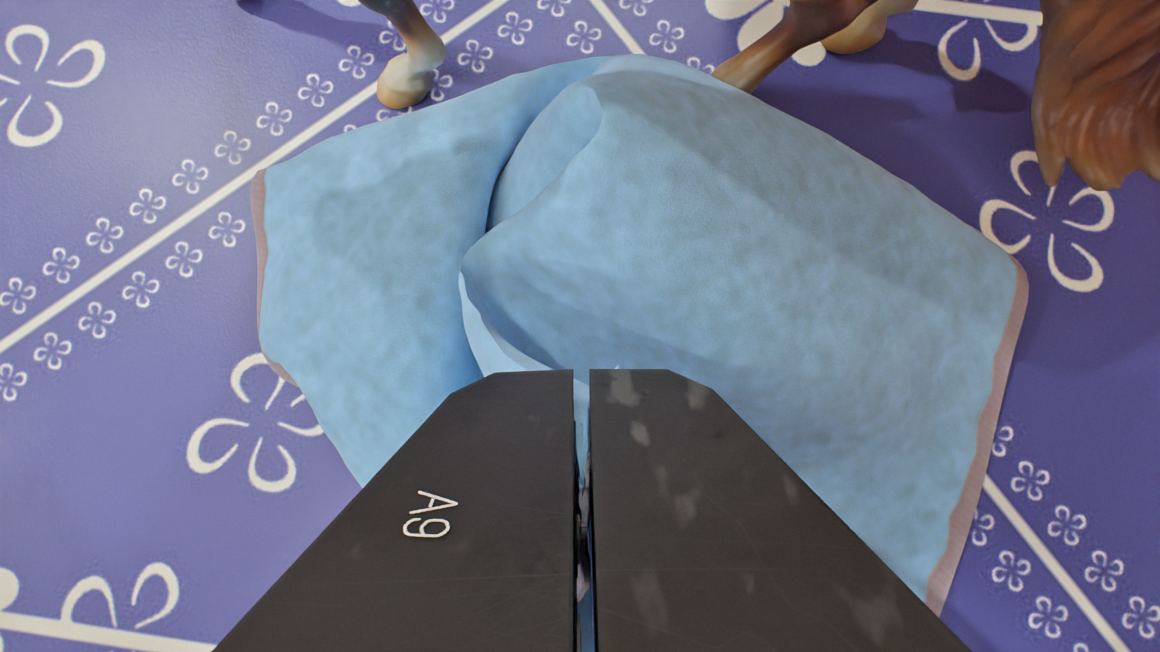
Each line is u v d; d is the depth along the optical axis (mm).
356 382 154
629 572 67
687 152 129
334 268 161
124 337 177
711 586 66
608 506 75
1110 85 129
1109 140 139
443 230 154
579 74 170
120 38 188
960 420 168
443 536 72
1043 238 178
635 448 83
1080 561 167
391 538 72
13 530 171
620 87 129
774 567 68
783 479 79
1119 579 167
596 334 150
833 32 136
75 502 172
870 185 155
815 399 147
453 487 78
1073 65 127
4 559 170
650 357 148
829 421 152
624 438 85
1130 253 177
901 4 166
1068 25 122
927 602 165
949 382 166
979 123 182
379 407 152
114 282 179
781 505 75
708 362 142
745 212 135
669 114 129
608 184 126
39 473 173
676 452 83
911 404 161
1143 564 167
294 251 168
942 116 183
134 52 188
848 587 66
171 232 181
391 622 63
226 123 185
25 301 179
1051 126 143
